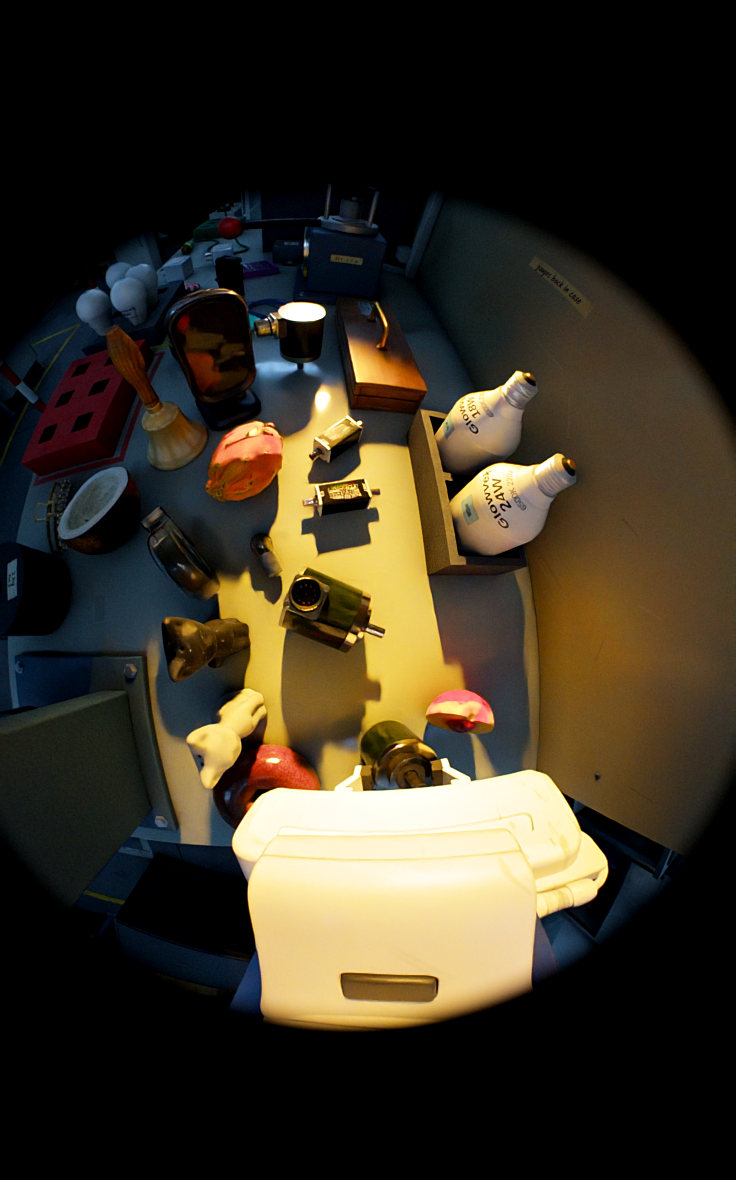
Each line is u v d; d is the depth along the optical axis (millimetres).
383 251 223
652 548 143
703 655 99
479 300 248
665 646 134
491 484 183
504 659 283
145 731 197
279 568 238
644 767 133
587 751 203
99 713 153
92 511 200
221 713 178
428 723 259
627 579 171
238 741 150
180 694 220
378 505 277
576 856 64
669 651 129
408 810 124
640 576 157
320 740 238
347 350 260
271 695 236
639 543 155
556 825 80
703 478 86
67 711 120
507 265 167
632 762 147
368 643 258
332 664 249
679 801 89
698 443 81
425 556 278
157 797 189
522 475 166
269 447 212
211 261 303
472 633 279
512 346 234
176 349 144
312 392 284
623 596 177
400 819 117
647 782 126
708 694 91
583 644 225
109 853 107
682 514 110
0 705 671
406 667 262
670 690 125
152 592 226
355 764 241
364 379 245
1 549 134
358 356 250
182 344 147
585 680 220
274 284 312
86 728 134
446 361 340
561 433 214
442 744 258
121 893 652
